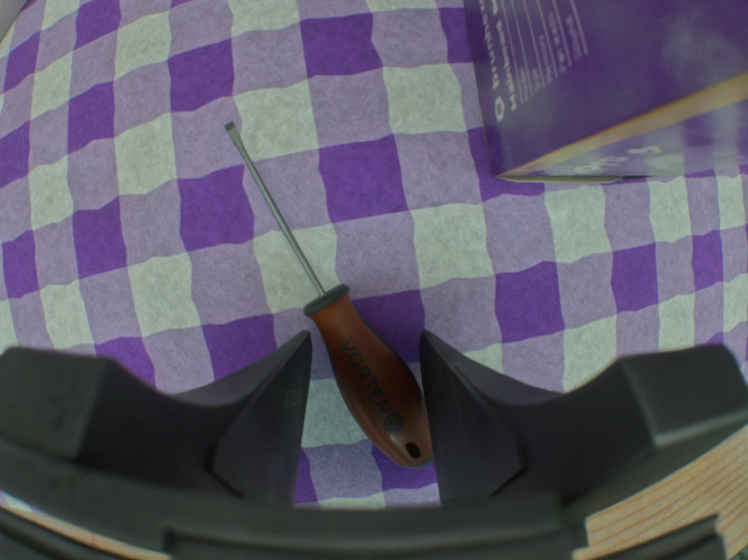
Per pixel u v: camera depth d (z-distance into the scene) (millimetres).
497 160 138
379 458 159
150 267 145
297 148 145
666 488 177
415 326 154
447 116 147
